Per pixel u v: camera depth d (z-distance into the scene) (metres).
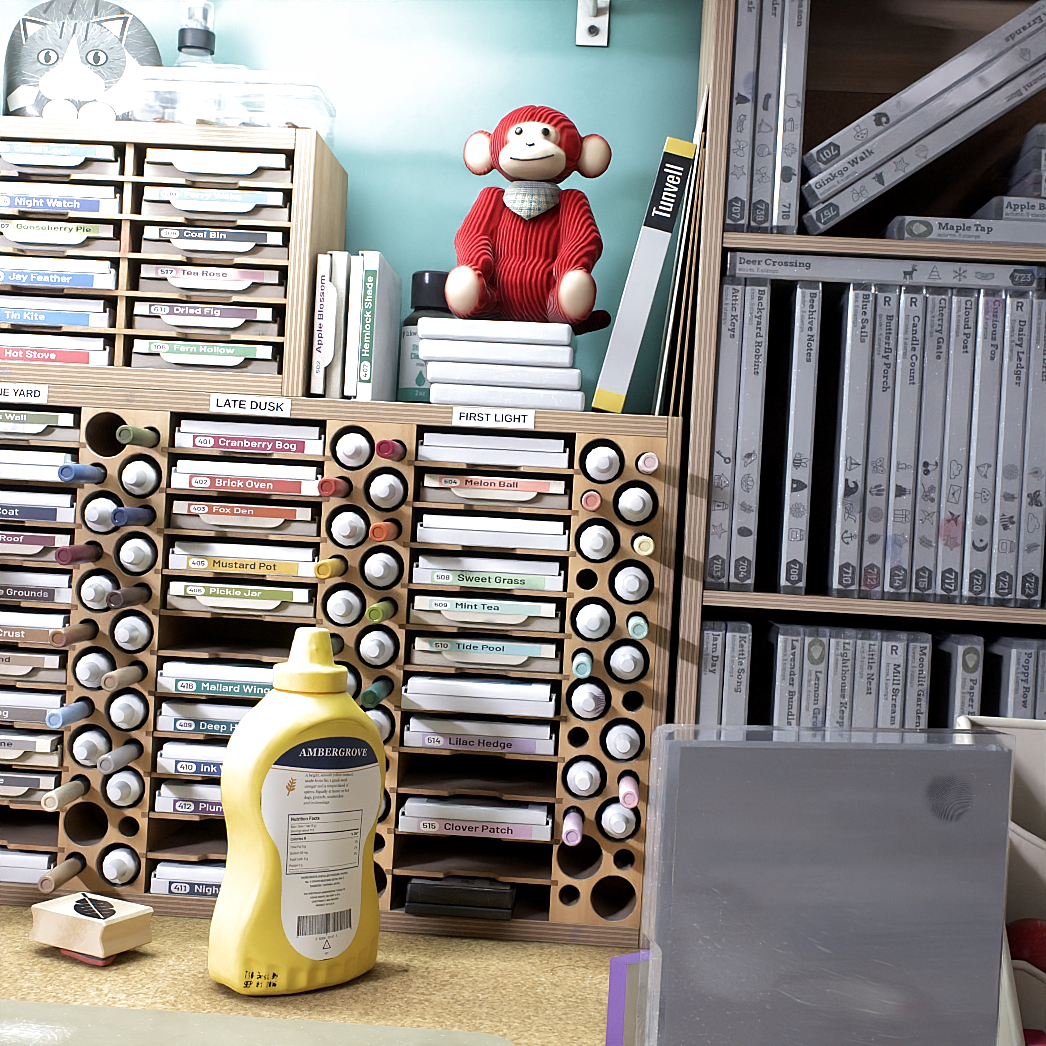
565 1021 0.779
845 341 0.912
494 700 0.912
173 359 0.934
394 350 1.024
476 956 0.885
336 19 1.069
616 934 0.921
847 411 0.905
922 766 0.533
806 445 0.910
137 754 0.927
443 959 0.876
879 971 0.530
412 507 0.929
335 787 0.808
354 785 0.818
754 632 1.049
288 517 0.933
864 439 0.905
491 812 0.916
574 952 0.905
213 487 0.930
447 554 0.972
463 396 0.927
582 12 1.058
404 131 1.067
